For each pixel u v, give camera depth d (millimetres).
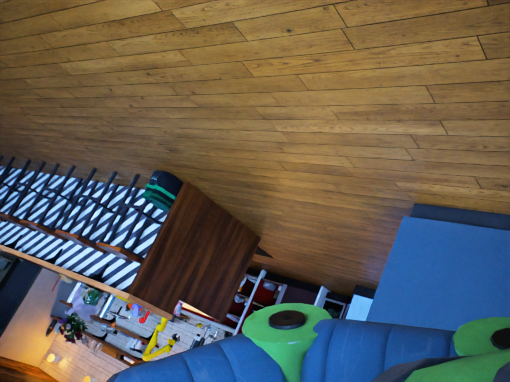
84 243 5184
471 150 2322
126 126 3952
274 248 5526
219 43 2377
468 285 2616
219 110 3011
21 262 10136
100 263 5350
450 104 2086
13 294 9719
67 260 5713
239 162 3638
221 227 4929
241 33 2238
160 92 3131
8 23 3168
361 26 1891
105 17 2608
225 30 2266
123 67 3036
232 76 2595
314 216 4021
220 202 4778
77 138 4828
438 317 2621
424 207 2998
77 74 3428
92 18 2674
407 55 1930
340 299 6103
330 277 5652
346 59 2096
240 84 2634
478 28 1690
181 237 4599
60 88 3803
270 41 2200
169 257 4528
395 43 1899
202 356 77
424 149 2468
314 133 2777
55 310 9720
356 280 5289
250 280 7017
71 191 6417
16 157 6852
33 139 5567
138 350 8200
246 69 2480
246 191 4163
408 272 2824
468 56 1815
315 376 76
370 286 5271
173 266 4570
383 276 2894
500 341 71
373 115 2382
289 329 82
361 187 3159
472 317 2534
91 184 6234
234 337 82
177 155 4067
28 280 9677
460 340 73
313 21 1973
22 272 9932
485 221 2761
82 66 3276
